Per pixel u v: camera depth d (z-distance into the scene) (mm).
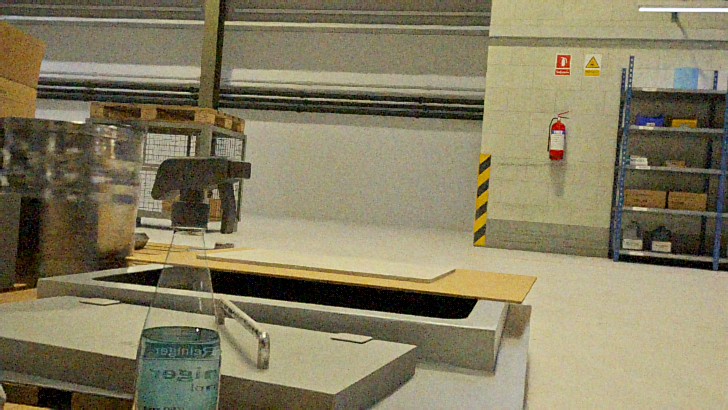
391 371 899
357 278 1571
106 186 1652
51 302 1135
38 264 1597
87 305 1131
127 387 809
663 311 3217
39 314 1028
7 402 828
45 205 1596
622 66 7508
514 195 7734
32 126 1593
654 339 2407
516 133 7740
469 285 1607
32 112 2056
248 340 953
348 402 762
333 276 1574
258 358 803
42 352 851
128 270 1449
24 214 1599
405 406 840
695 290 4442
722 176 6720
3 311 1031
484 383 983
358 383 787
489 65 7816
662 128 6846
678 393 1655
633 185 7465
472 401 886
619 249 7036
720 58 7300
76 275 1313
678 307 3426
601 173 7538
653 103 7434
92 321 1005
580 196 7581
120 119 6521
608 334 2435
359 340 991
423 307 1647
